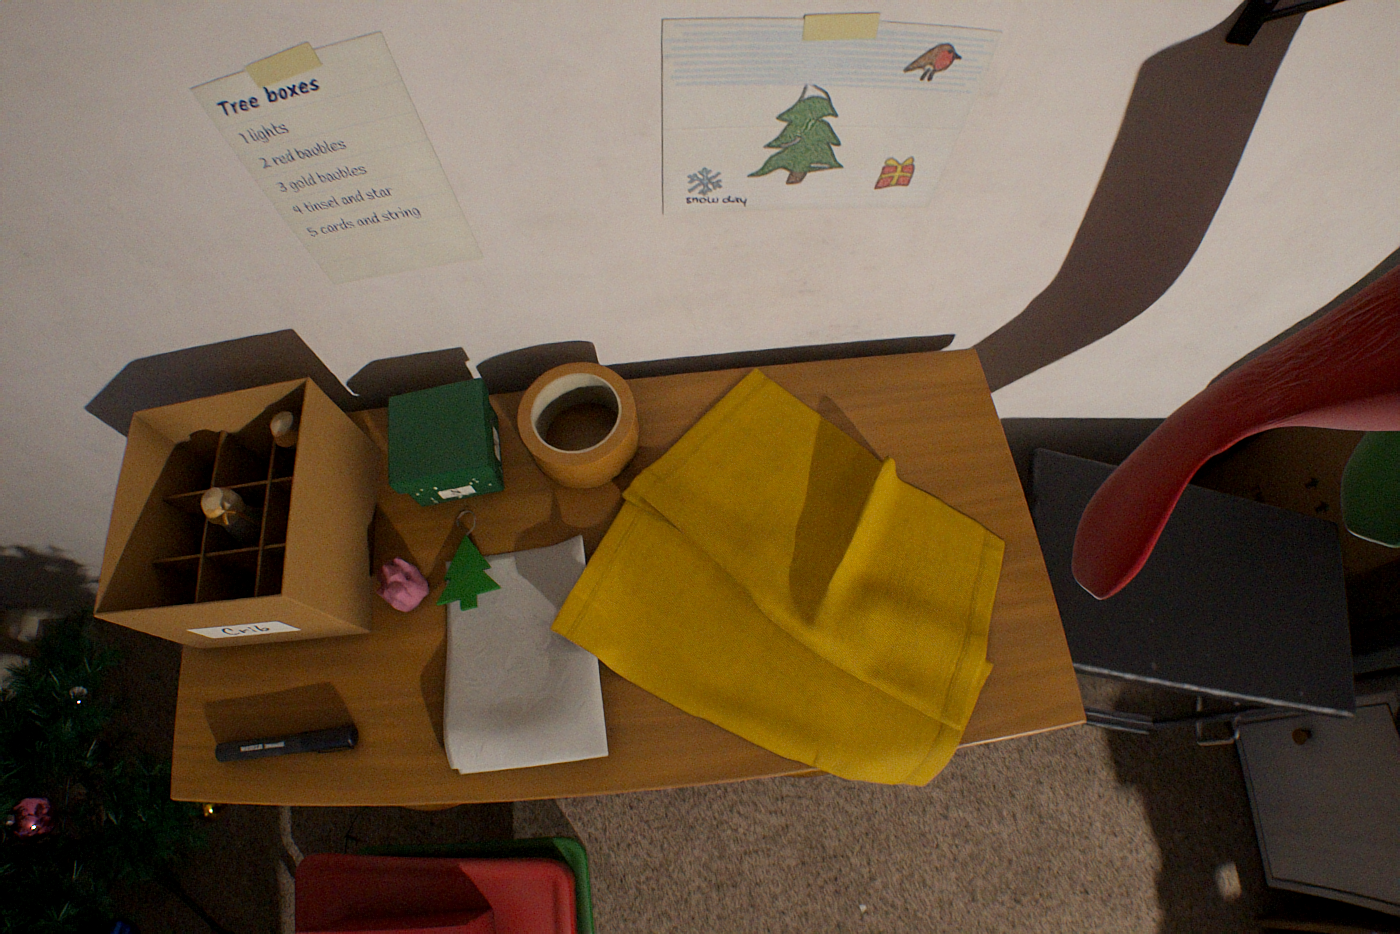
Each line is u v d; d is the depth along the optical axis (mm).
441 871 760
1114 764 1126
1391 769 758
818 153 423
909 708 488
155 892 1032
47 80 277
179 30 275
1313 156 426
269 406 495
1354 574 750
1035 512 756
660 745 483
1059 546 736
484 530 557
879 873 1070
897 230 501
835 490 564
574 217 456
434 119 365
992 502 559
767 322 600
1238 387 453
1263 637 678
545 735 468
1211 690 658
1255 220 501
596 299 544
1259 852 1028
